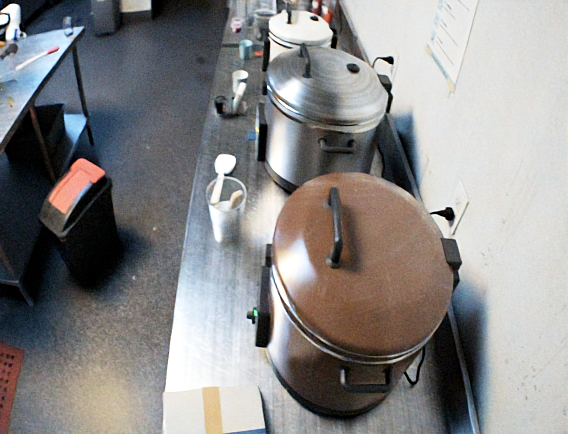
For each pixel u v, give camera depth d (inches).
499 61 28.05
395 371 26.60
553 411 18.72
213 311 38.39
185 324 37.11
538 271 23.08
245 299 39.65
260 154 50.40
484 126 31.47
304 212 28.96
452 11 35.86
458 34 35.10
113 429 59.66
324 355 25.56
